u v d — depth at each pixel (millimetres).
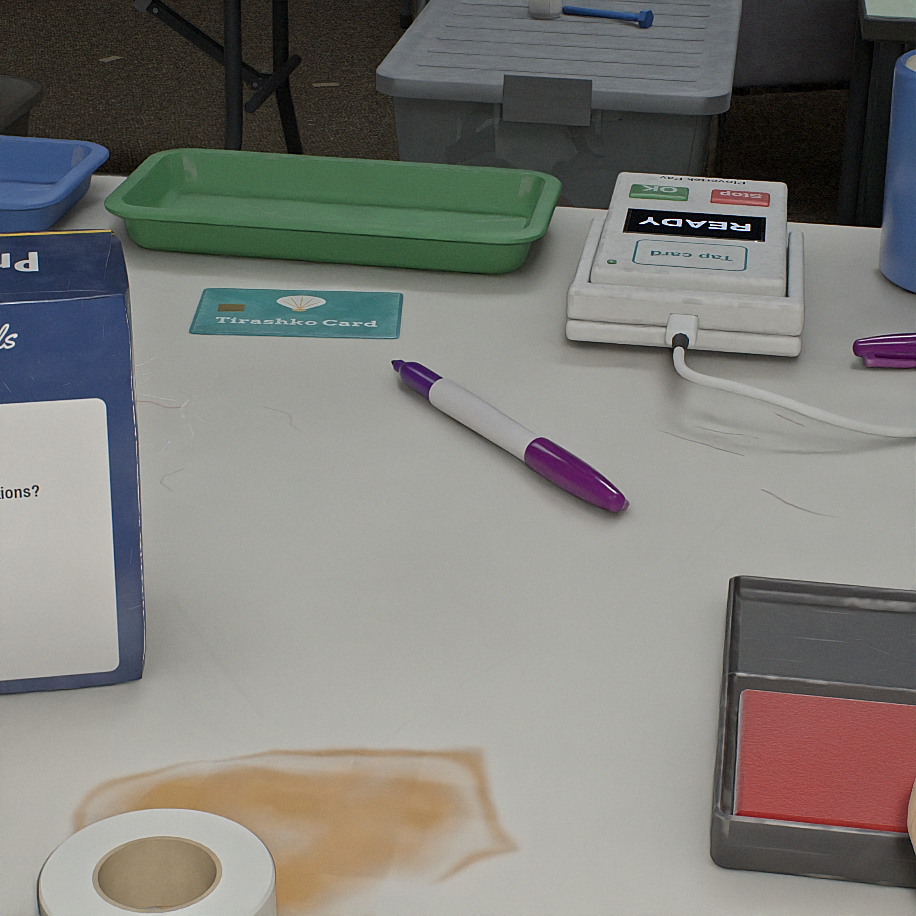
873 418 775
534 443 719
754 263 839
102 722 568
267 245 918
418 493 706
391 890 502
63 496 557
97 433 552
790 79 3728
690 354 830
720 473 727
